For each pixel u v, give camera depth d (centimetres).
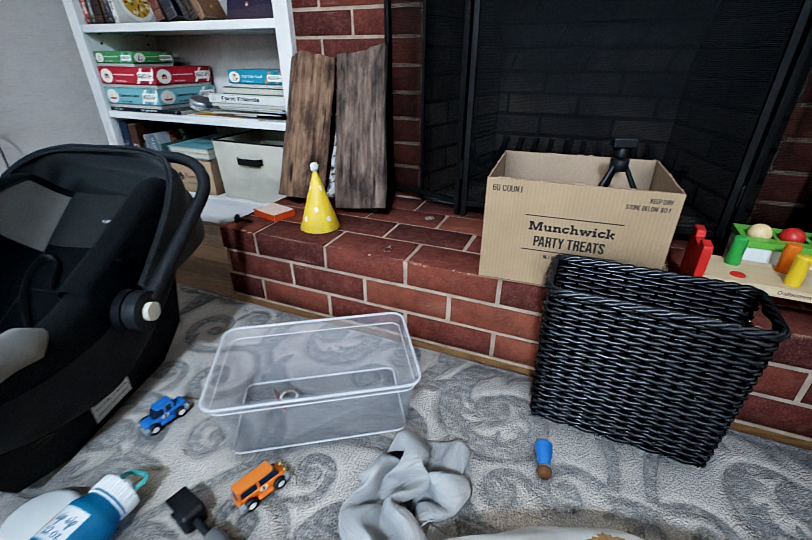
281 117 141.6
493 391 79.7
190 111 149.5
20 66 145.1
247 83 131.0
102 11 142.2
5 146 145.2
